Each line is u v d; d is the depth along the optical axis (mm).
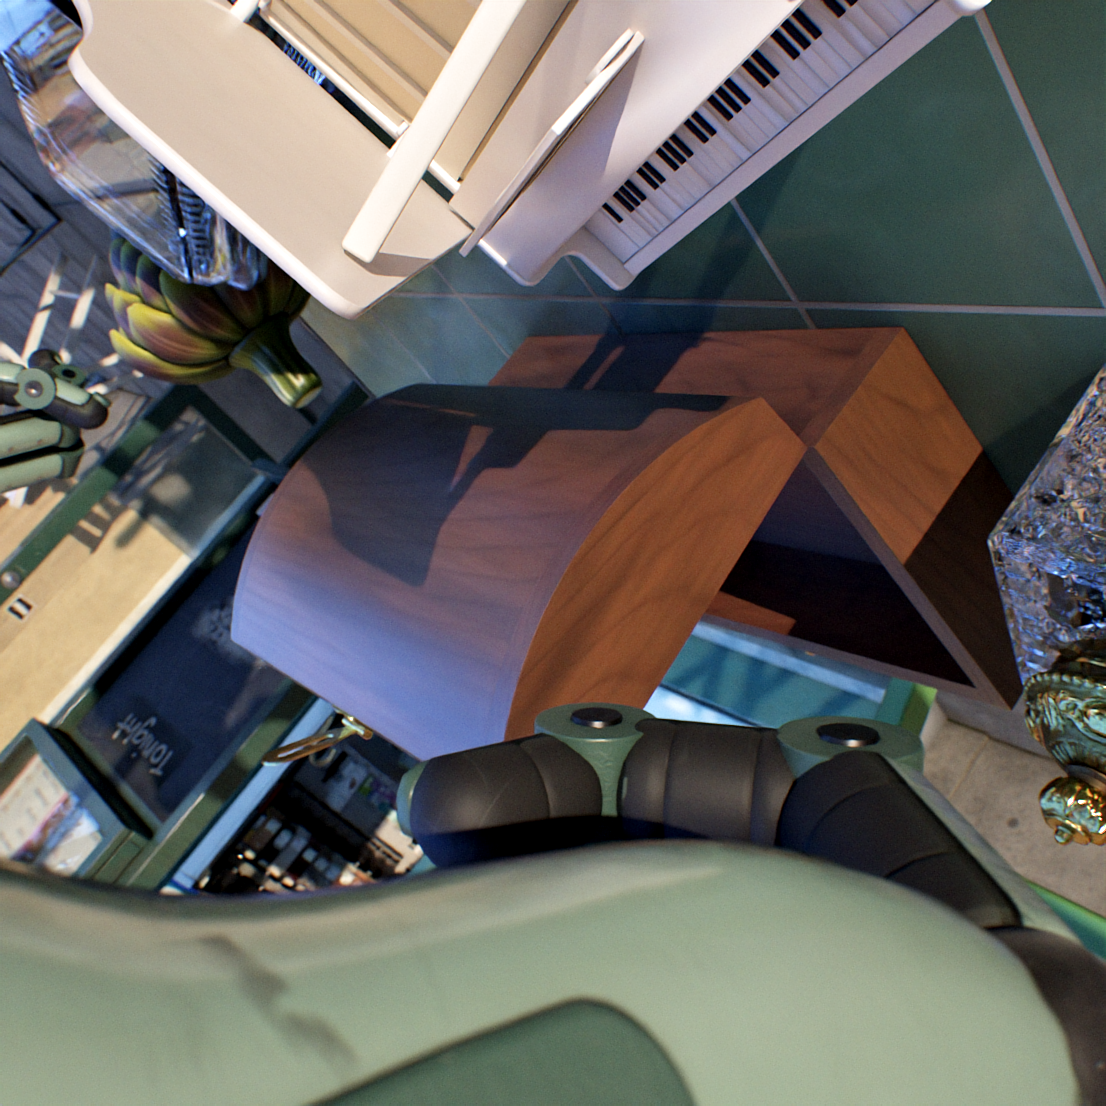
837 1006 57
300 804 7255
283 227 143
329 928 51
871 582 443
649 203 235
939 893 82
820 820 102
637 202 237
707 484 303
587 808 115
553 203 220
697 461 300
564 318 463
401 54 226
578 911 55
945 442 346
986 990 64
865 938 61
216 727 1968
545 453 332
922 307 320
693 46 163
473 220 246
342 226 166
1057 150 250
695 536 303
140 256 519
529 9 188
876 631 425
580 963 52
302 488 433
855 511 335
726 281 370
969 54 245
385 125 247
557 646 285
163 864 1805
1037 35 231
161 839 1804
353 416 458
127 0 175
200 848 4713
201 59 182
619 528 290
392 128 247
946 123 263
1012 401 328
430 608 324
